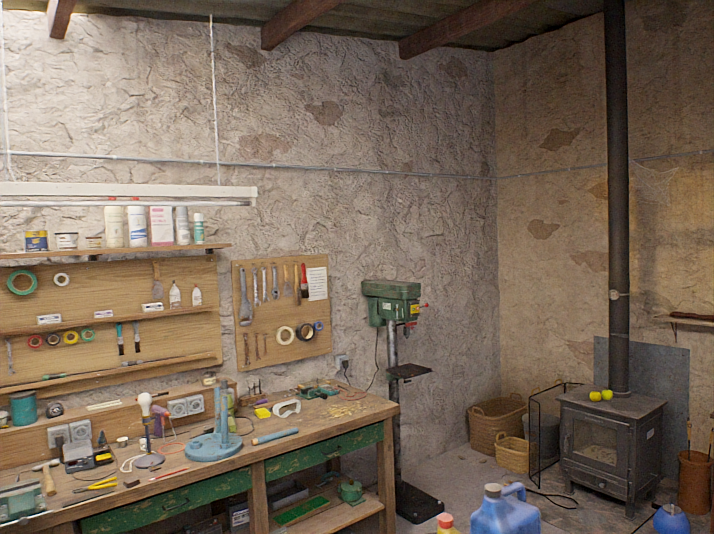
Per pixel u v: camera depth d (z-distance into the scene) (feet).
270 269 9.688
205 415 8.498
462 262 13.298
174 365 8.591
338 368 10.722
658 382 10.847
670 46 10.197
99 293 7.831
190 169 8.823
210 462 6.846
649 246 10.888
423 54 12.227
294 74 10.021
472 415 13.083
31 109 7.303
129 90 8.138
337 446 8.226
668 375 10.666
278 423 8.221
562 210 12.539
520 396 13.761
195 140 8.854
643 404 9.960
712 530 8.964
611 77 10.057
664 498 10.319
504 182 13.892
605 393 10.267
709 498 9.615
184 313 8.675
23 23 7.209
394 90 11.652
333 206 10.712
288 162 10.022
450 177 12.922
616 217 10.214
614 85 10.028
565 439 10.360
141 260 8.210
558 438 13.075
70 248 7.212
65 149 7.617
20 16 7.184
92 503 5.876
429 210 12.517
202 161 8.809
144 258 8.357
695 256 10.159
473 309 13.635
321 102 10.437
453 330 13.180
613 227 10.277
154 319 8.365
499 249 14.198
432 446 12.851
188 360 8.740
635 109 10.901
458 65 13.001
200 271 8.828
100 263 7.828
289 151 10.012
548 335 13.128
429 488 11.334
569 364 12.656
